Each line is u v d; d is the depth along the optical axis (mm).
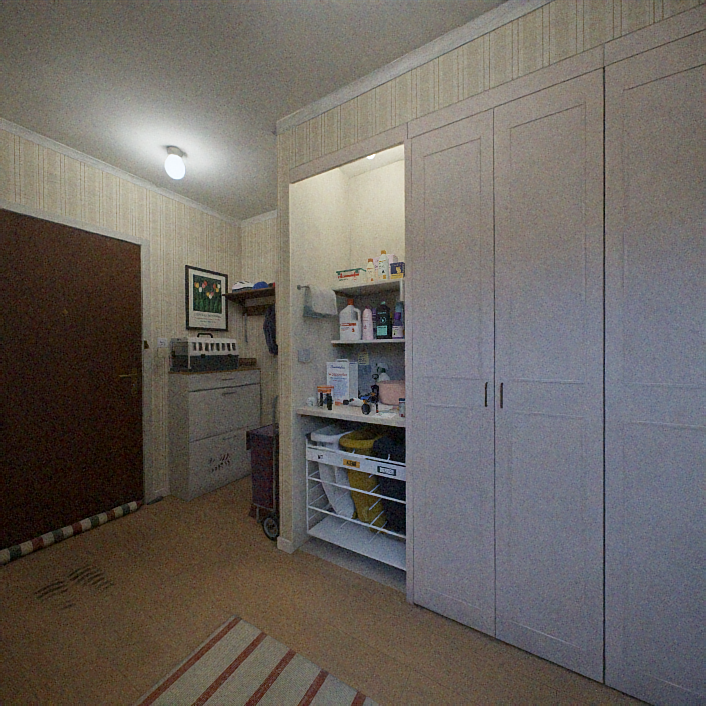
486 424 1320
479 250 1325
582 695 1102
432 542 1445
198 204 2877
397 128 1513
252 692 1114
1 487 1840
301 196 1966
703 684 998
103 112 1776
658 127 1039
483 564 1332
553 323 1195
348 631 1358
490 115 1300
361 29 1326
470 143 1342
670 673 1037
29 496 1942
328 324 2219
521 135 1243
